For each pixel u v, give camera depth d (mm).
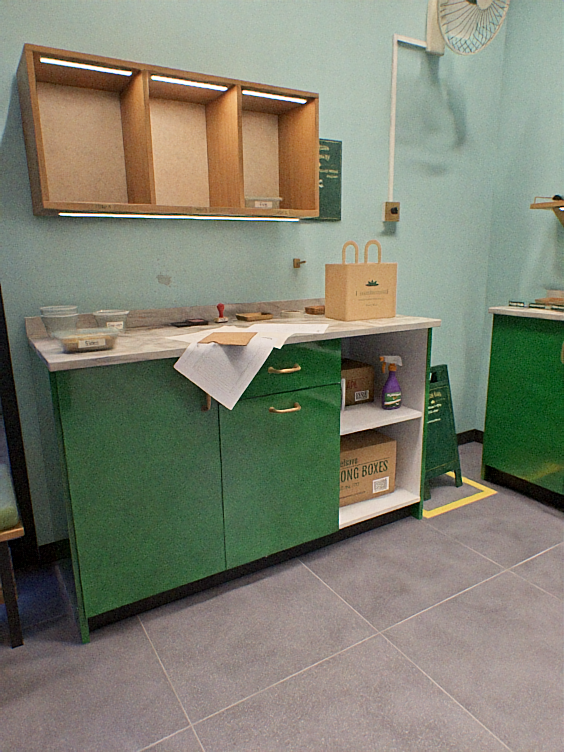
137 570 1558
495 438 2477
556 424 2201
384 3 2223
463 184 2670
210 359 1508
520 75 2578
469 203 2719
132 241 1878
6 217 1662
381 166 2382
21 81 1511
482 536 2084
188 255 1995
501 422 2436
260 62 1993
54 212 1588
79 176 1738
